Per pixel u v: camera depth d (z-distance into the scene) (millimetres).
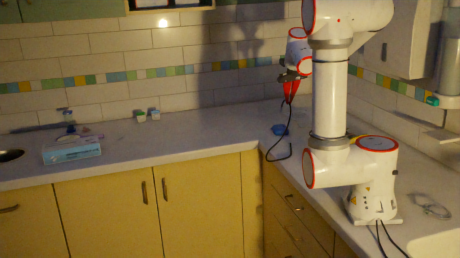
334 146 1044
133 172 1642
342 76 1010
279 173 1614
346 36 970
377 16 966
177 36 2030
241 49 2156
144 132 1893
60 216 1633
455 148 1398
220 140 1763
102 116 2056
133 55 1997
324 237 1299
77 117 2018
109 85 2012
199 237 1852
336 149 1047
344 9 946
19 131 1958
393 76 1658
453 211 1181
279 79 1548
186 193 1752
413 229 1107
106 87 2010
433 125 1482
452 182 1338
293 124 1912
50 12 1546
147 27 1971
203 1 1953
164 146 1726
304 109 2110
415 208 1203
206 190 1777
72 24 1866
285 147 1664
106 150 1711
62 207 1602
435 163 1472
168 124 1983
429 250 1086
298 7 2173
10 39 1812
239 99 2254
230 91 2220
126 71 2013
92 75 1971
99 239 1701
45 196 1566
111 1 1597
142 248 1780
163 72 2071
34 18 1537
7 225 1560
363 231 1108
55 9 1548
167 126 1957
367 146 1094
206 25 2055
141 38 1980
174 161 1659
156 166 1664
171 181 1709
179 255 1853
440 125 1449
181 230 1809
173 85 2111
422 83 1505
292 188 1503
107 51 1953
